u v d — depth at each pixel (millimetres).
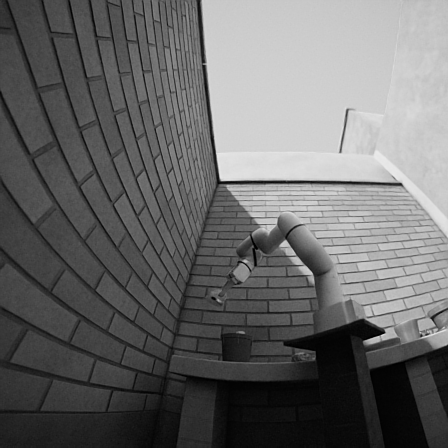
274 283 1062
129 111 534
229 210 1591
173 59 785
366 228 1372
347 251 1213
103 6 300
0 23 117
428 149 1411
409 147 1686
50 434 152
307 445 429
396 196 1701
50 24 194
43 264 254
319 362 381
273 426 499
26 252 220
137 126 591
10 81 162
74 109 318
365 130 4198
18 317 182
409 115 1604
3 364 135
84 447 197
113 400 335
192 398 410
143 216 659
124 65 459
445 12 798
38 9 161
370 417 239
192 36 971
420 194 1573
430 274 985
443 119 1168
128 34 434
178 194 987
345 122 5282
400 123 1778
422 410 307
